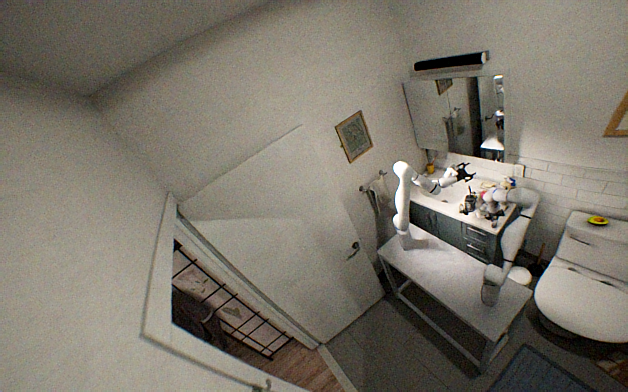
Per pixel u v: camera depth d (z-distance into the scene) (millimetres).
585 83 948
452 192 2094
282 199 1403
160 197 1030
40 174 388
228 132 1282
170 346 401
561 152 1199
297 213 1487
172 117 1110
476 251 1780
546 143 1246
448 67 1505
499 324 1028
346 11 1389
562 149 1185
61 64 569
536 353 1360
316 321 1978
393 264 1648
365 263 1984
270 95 1335
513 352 1430
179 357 419
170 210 994
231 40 1129
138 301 432
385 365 1794
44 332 241
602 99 939
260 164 1266
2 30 412
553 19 908
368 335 2078
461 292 1263
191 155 1217
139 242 600
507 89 1219
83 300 310
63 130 553
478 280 1264
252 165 1248
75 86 730
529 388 1253
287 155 1319
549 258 1676
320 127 1571
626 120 921
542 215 1536
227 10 945
